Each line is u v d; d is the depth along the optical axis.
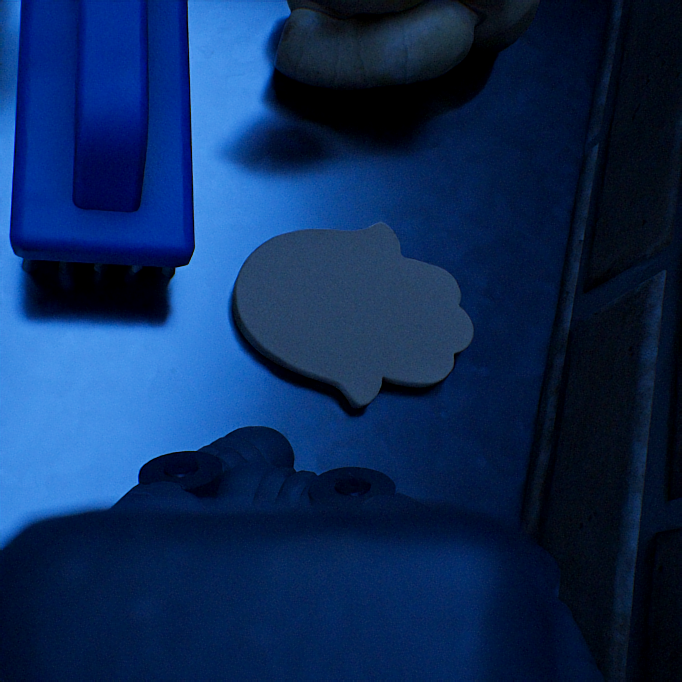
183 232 0.286
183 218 0.288
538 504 0.334
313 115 0.370
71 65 0.296
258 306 0.317
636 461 0.279
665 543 0.249
